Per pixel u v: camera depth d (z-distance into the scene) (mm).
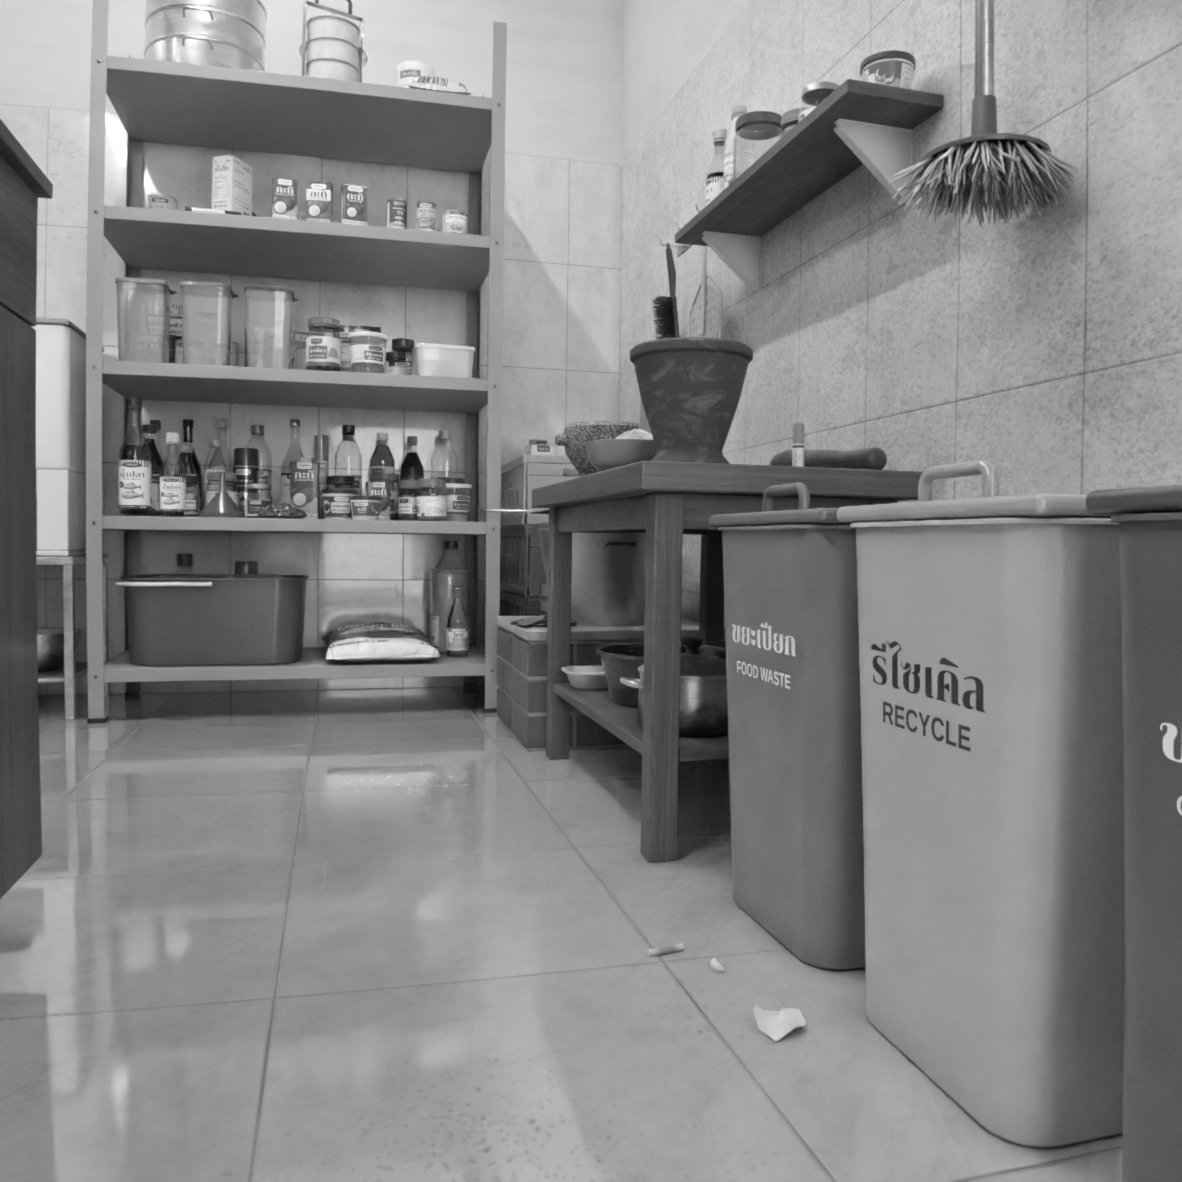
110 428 2678
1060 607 655
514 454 2973
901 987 828
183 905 1152
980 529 703
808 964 1018
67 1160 663
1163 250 1009
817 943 1002
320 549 2839
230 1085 768
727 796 1709
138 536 2693
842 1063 818
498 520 2501
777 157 1588
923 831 789
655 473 1288
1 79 2560
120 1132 699
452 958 1023
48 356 2267
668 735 1342
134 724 2272
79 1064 790
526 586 2536
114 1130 701
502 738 2191
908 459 1486
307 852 1364
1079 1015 684
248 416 2770
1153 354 1025
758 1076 797
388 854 1363
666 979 980
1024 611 667
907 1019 820
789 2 1870
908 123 1444
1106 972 687
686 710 1429
